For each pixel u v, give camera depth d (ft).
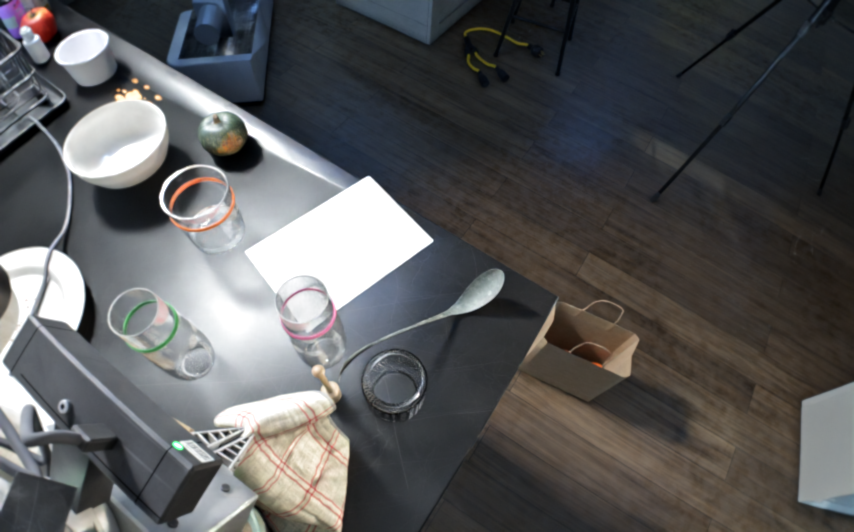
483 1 8.298
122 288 1.906
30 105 2.394
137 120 2.252
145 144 2.266
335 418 1.713
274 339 1.848
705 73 7.755
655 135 6.849
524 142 6.576
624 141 6.732
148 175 2.101
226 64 5.888
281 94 6.740
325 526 1.448
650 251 5.785
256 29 6.314
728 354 5.142
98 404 0.634
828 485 4.005
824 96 7.814
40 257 1.882
